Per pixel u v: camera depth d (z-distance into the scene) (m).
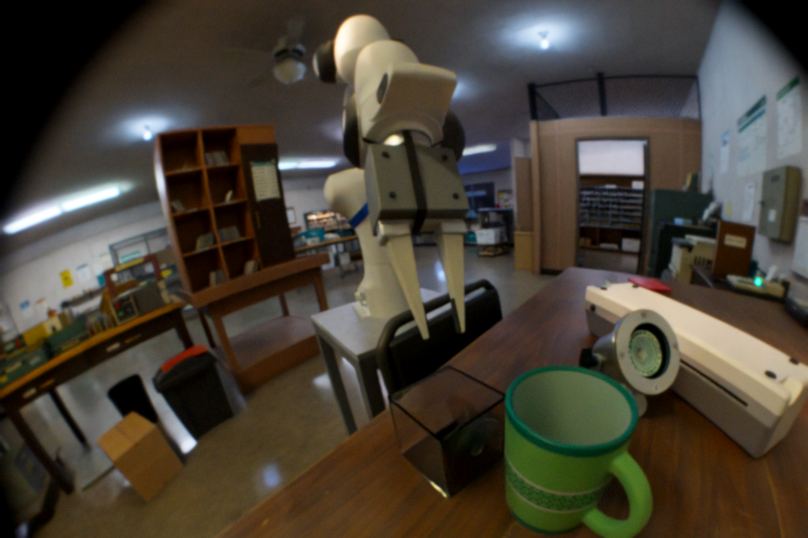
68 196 2.095
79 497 0.853
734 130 1.228
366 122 0.230
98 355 1.040
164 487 1.059
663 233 2.000
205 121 2.490
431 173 0.239
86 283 3.861
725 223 0.940
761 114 0.781
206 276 1.835
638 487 0.129
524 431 0.156
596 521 0.165
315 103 3.111
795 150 0.572
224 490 1.092
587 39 1.786
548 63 2.434
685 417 0.276
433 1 1.392
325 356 0.873
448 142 0.340
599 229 6.667
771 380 0.169
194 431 1.394
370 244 0.664
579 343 0.475
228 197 1.668
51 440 1.254
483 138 6.288
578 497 0.157
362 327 0.694
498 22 1.697
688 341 0.267
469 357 0.467
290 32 1.294
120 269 1.143
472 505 0.228
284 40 1.513
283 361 2.113
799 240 0.662
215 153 1.437
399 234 0.236
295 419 1.587
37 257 2.621
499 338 0.521
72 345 0.927
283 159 5.523
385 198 0.221
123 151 2.071
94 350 1.015
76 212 2.769
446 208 0.240
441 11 1.536
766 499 0.152
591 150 5.807
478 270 4.904
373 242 0.660
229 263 1.968
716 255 1.031
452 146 0.346
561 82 2.821
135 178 3.059
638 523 0.128
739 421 0.205
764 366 0.189
